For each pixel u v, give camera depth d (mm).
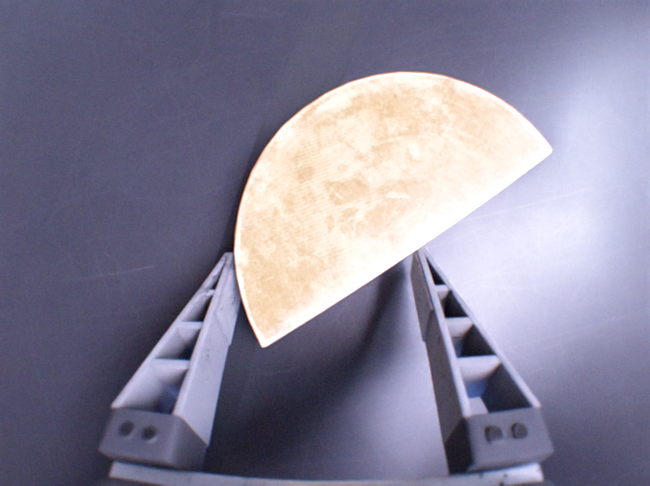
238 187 153
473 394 98
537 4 157
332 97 127
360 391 145
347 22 158
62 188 156
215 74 158
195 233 152
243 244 122
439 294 111
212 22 160
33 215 155
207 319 104
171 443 73
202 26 160
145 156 155
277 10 160
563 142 151
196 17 161
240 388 146
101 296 151
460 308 104
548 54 155
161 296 150
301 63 157
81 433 146
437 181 121
